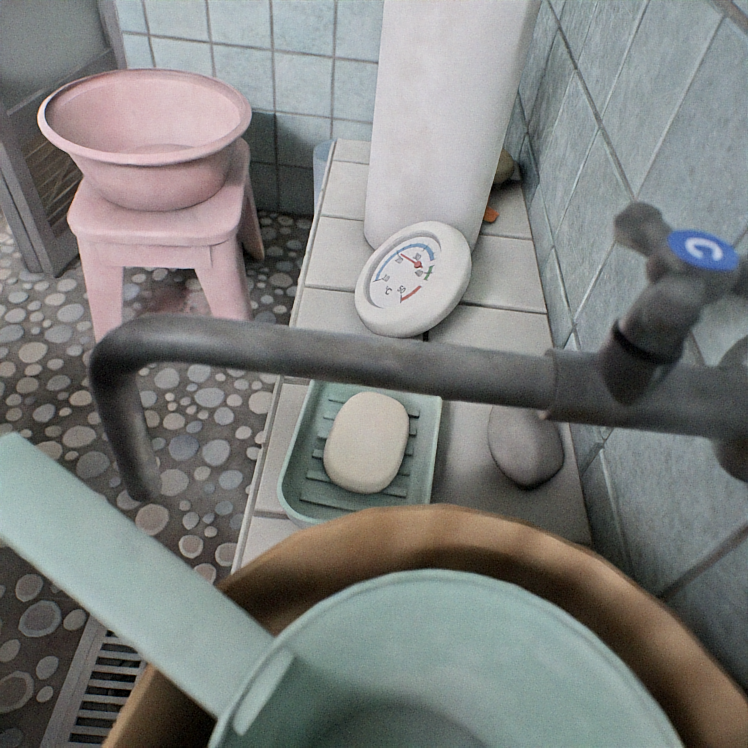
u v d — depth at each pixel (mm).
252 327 217
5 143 866
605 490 358
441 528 237
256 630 184
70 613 684
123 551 184
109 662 659
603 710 194
